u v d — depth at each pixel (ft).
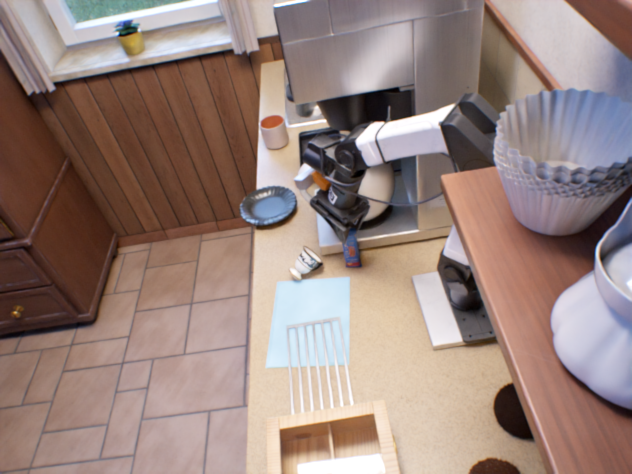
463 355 3.207
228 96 7.089
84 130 7.338
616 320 1.273
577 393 1.404
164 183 8.097
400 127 2.690
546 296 1.640
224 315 7.564
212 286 8.017
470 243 1.851
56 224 7.077
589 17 0.771
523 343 1.537
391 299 3.604
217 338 7.289
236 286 7.933
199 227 8.807
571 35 2.339
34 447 6.552
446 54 2.863
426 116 2.606
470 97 2.485
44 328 7.979
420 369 3.188
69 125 7.267
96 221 8.208
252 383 3.315
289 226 4.317
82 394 6.999
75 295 7.271
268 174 4.883
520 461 2.716
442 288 3.538
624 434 1.310
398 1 2.643
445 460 2.782
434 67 2.914
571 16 2.311
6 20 5.931
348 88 2.977
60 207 7.242
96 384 7.077
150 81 6.866
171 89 6.966
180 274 8.321
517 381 1.471
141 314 7.850
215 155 7.775
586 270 1.685
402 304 3.559
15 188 6.317
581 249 1.749
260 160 5.069
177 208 8.481
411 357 3.257
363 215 3.537
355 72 2.908
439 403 3.013
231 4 5.989
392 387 3.134
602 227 1.802
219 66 6.772
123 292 8.257
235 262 8.307
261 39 6.542
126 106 7.107
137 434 6.445
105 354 7.420
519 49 2.881
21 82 6.387
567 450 1.306
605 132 1.760
